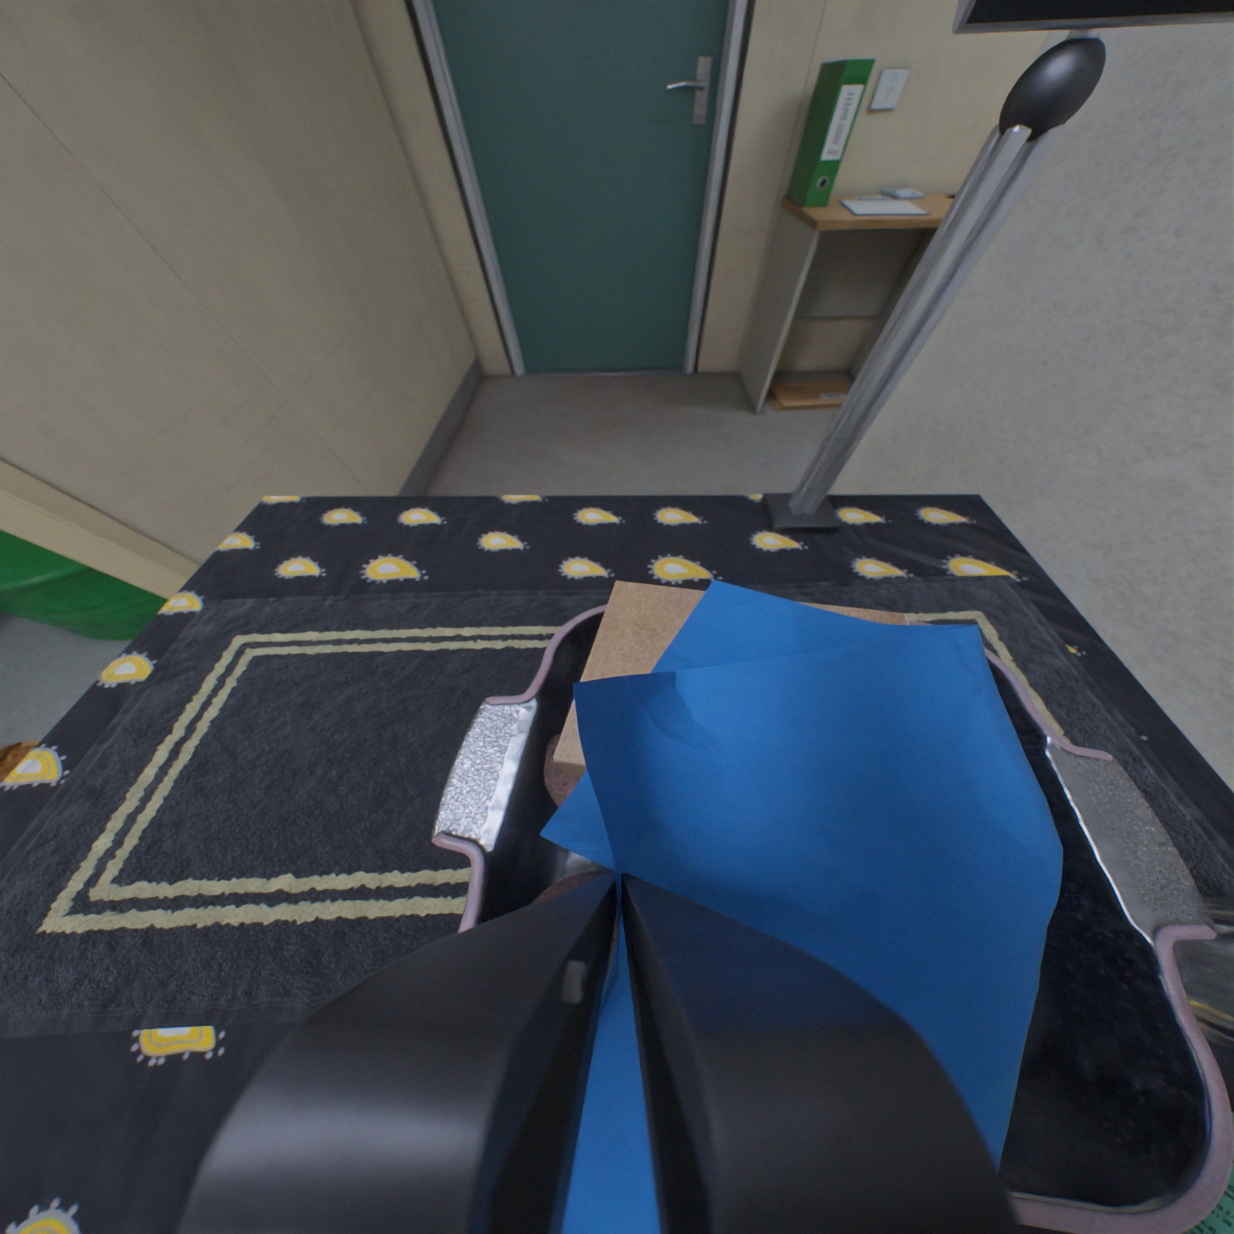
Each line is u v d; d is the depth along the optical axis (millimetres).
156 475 662
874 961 99
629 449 1709
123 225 621
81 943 194
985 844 105
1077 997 153
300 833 222
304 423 966
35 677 1073
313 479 992
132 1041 176
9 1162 157
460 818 168
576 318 1952
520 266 1759
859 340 2001
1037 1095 140
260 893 205
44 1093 168
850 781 117
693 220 1616
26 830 225
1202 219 295
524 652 291
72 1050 175
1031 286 421
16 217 512
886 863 107
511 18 1195
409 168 1444
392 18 1171
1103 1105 131
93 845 220
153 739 256
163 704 271
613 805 97
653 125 1386
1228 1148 113
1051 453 402
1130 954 143
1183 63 305
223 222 776
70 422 560
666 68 1277
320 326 1019
